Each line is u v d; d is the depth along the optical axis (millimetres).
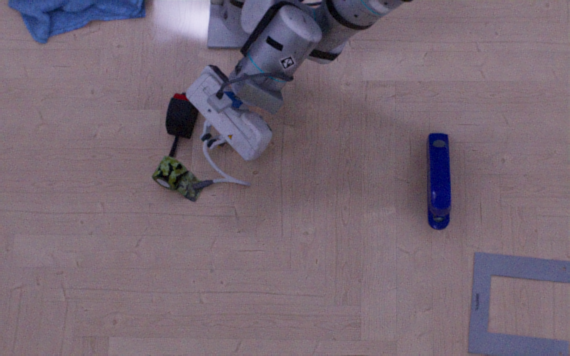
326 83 2743
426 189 2641
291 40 2424
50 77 2773
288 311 2552
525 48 2757
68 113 2738
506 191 2632
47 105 2747
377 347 2517
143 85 2757
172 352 2529
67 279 2595
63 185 2675
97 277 2594
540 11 2790
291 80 2490
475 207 2622
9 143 2716
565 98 2708
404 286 2563
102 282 2590
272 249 2603
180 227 2629
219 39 2781
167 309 2563
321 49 2573
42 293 2586
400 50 2766
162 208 2647
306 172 2665
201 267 2594
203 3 2829
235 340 2533
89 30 2814
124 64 2778
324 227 2617
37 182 2679
